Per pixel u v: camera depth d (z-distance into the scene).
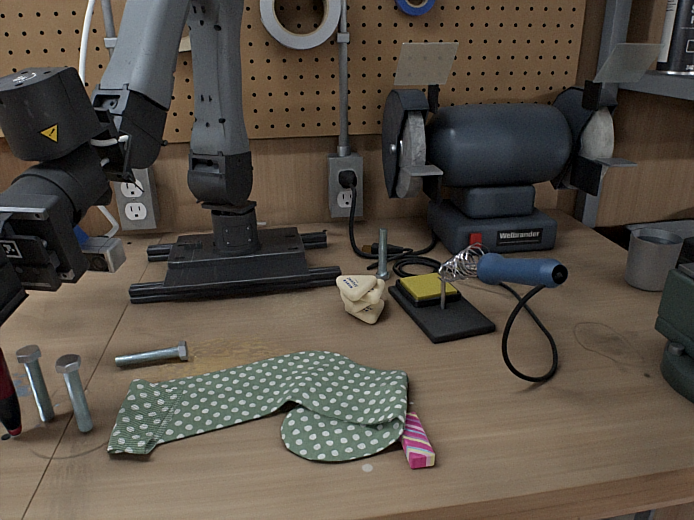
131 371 0.531
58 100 0.414
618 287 0.694
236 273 0.683
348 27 0.806
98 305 0.663
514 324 0.610
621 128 0.970
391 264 0.773
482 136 0.740
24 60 0.754
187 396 0.485
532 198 0.800
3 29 0.734
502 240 0.791
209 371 0.531
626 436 0.436
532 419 0.459
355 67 0.831
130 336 0.594
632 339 0.576
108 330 0.606
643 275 0.675
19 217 0.373
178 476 0.402
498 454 0.421
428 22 0.821
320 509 0.373
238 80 0.644
